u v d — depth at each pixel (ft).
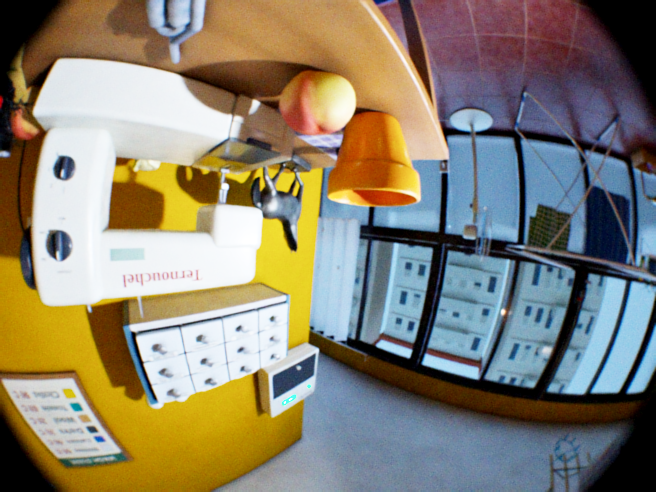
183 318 1.252
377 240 6.322
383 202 1.187
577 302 2.303
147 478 0.845
